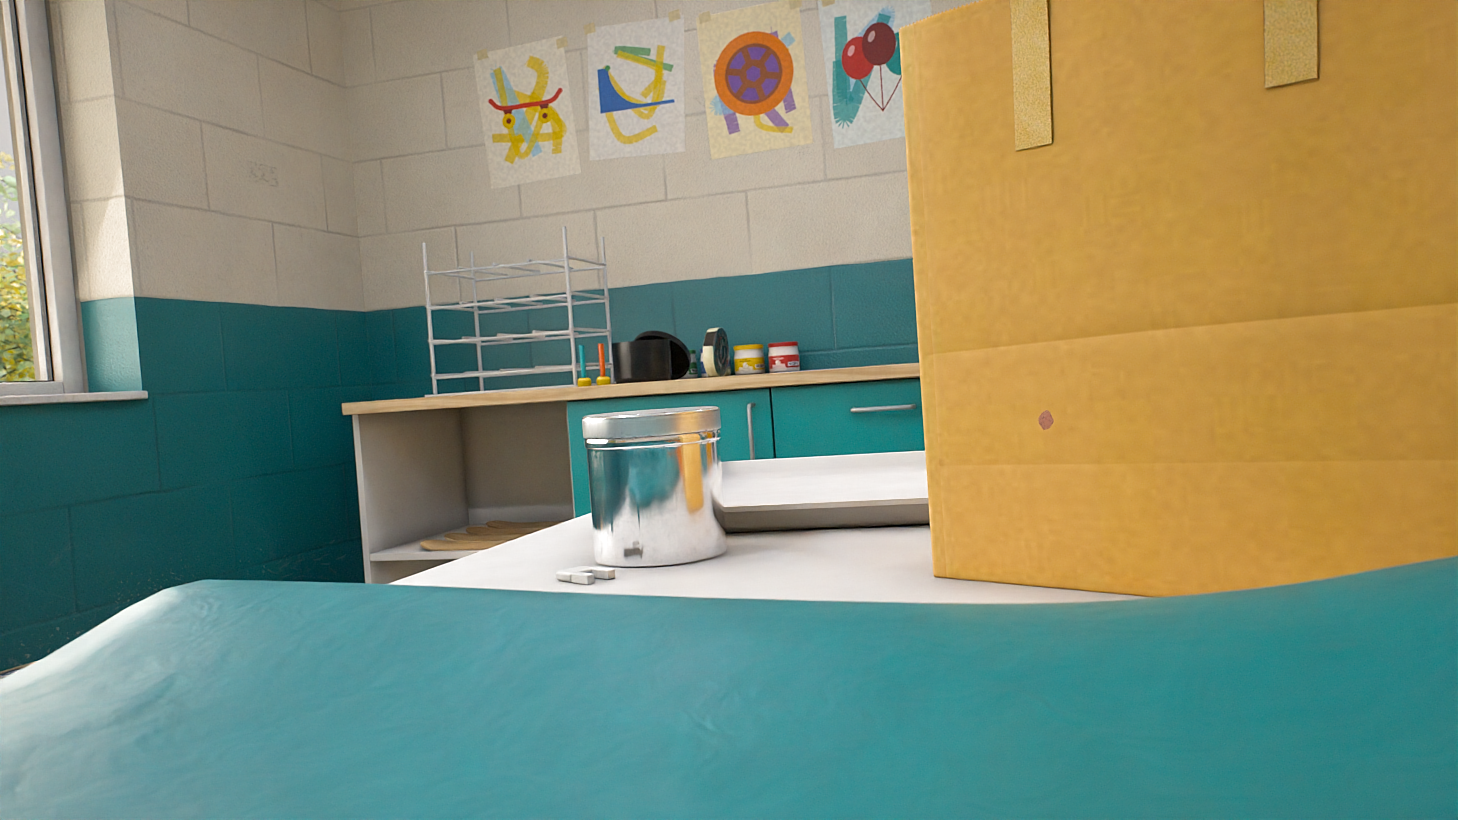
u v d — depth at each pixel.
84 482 2.297
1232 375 0.476
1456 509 0.425
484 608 0.405
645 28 2.956
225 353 2.702
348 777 0.292
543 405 3.086
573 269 2.910
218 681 0.371
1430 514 0.431
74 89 2.465
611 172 3.006
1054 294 0.527
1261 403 0.469
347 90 3.240
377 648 0.383
